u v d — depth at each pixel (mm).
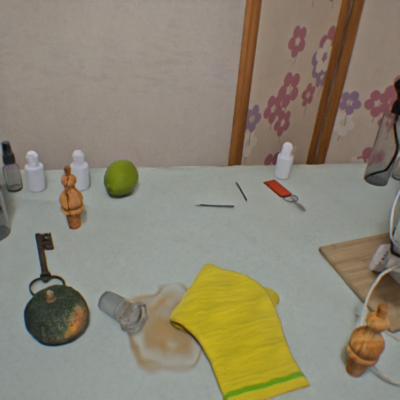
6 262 563
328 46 1122
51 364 435
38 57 1107
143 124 1268
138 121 1260
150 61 1163
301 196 765
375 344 405
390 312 518
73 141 1261
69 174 588
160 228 660
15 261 566
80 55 1123
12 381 414
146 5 1078
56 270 557
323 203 750
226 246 630
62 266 565
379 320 395
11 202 686
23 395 403
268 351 454
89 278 550
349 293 558
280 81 1058
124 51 1136
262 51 962
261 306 487
